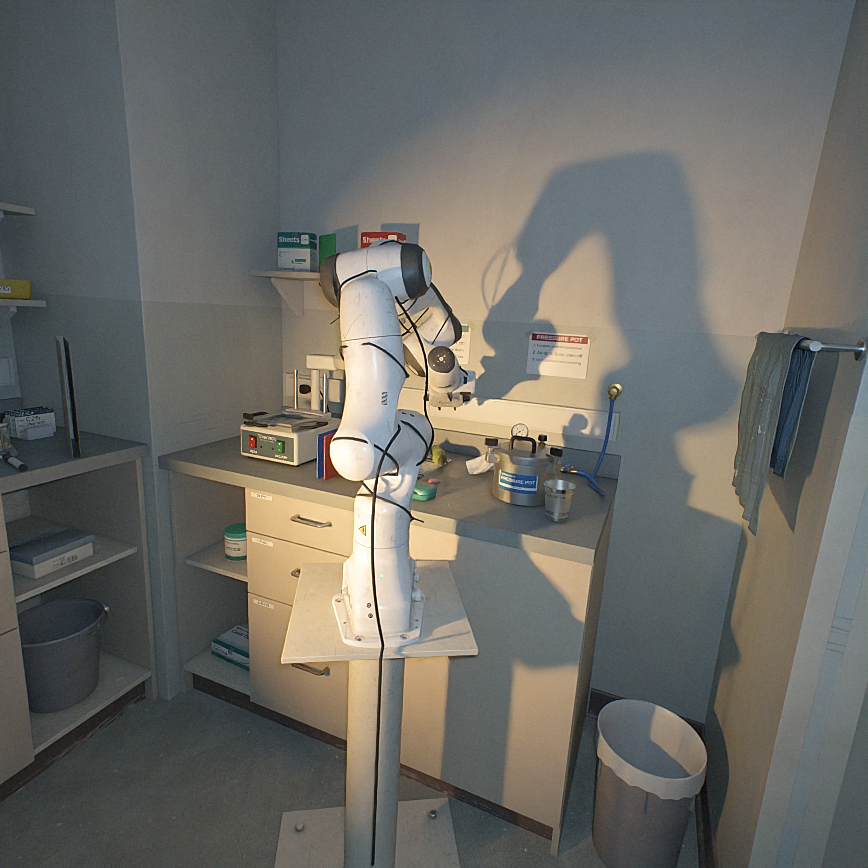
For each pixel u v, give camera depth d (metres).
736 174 1.408
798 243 1.384
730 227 1.435
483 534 1.244
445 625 1.009
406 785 1.546
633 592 1.726
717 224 1.445
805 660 0.922
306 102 1.849
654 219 1.500
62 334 1.671
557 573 1.204
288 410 1.771
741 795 1.154
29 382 1.781
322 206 1.901
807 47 1.308
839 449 0.860
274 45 1.842
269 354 2.025
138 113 1.434
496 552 1.254
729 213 1.430
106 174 1.472
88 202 1.519
